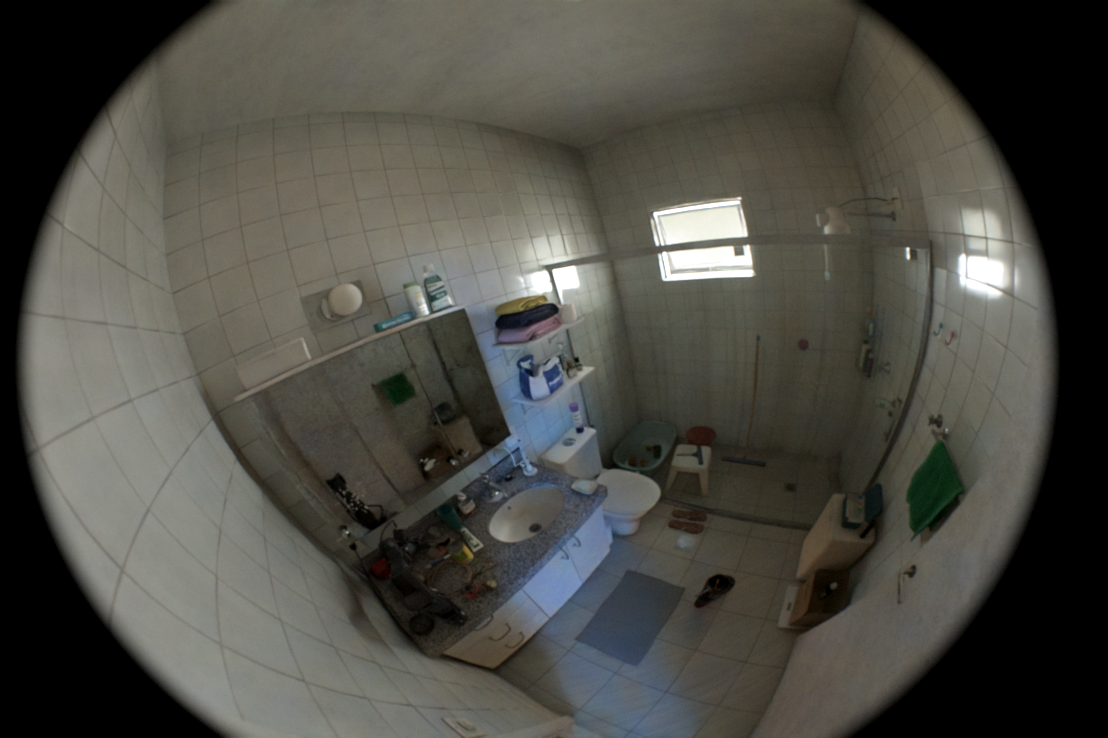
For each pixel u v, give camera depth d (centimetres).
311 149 66.6
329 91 51.6
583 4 32.8
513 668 89.8
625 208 196.9
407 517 111.5
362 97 64.9
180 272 42.9
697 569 129.8
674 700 50.6
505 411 152.8
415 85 69.9
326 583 53.3
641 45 56.6
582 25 45.4
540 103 109.4
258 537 38.9
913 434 54.1
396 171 95.7
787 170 109.1
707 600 97.1
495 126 128.4
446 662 62.2
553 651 99.2
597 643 99.3
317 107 57.6
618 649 92.4
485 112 109.7
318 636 25.9
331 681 15.1
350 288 74.3
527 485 140.9
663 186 169.9
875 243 55.3
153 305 29.1
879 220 72.8
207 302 53.0
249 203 56.4
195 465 30.5
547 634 111.6
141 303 23.1
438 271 118.6
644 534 170.8
